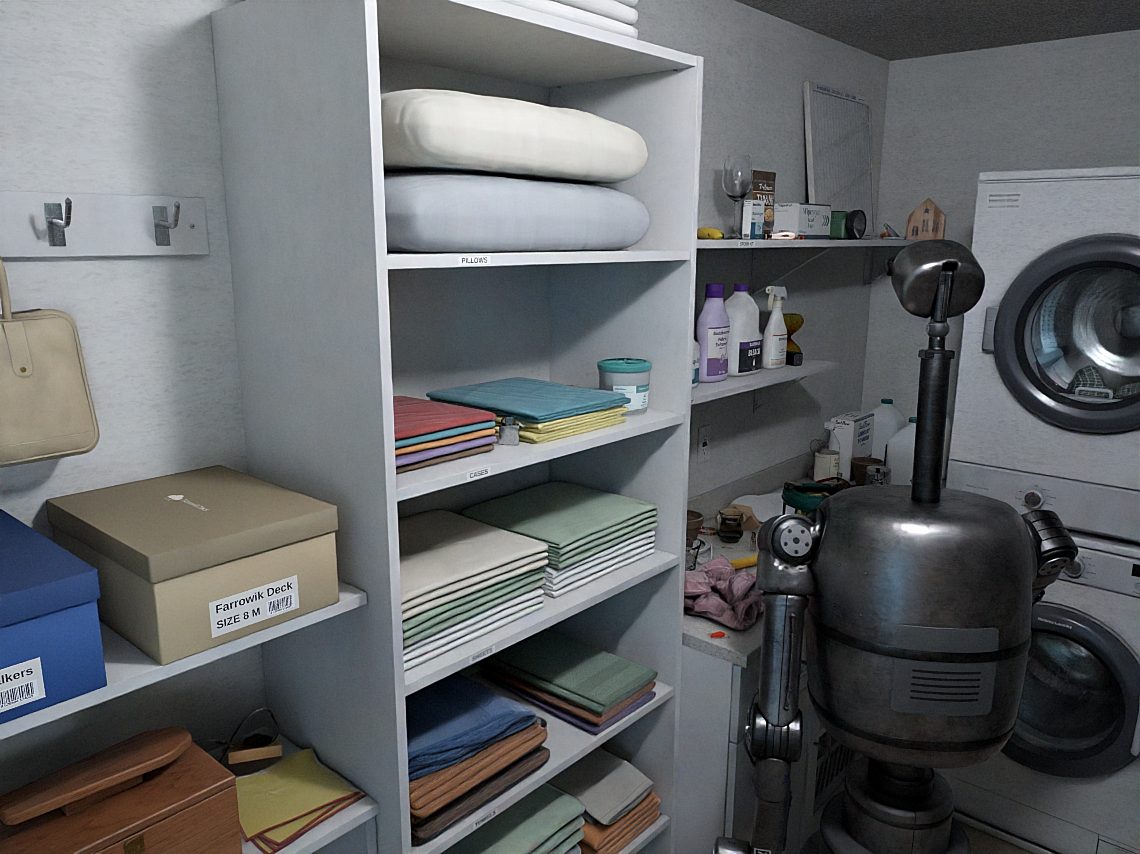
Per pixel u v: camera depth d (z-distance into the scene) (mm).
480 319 1881
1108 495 2300
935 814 1683
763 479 2980
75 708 1028
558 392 1745
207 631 1140
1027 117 3003
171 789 1207
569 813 1772
